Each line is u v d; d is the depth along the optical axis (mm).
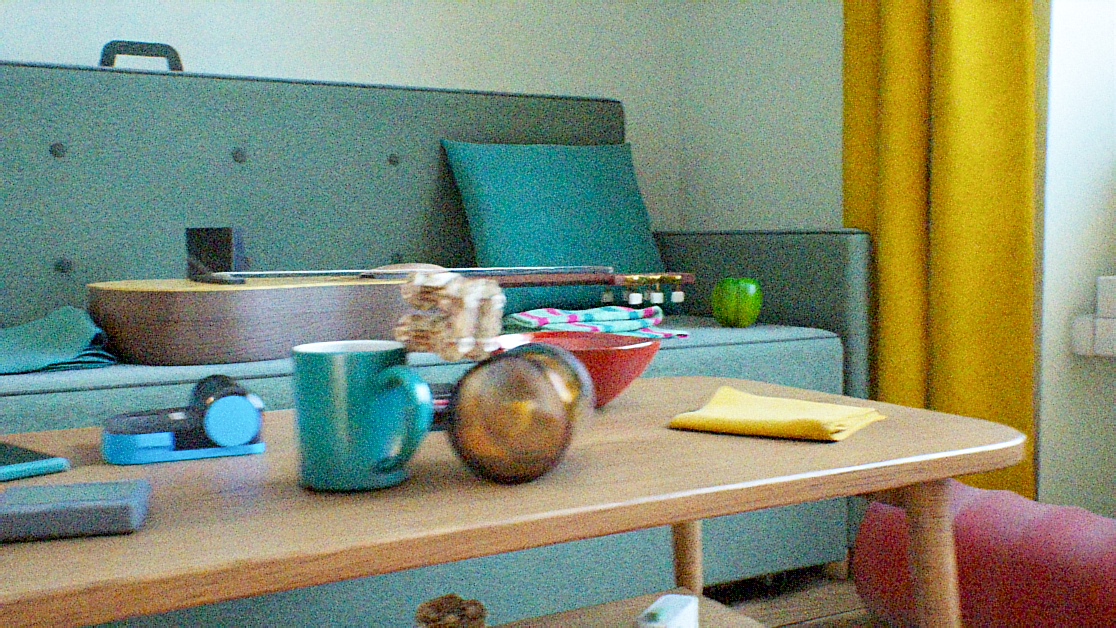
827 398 1134
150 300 1359
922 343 1798
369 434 731
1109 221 1838
